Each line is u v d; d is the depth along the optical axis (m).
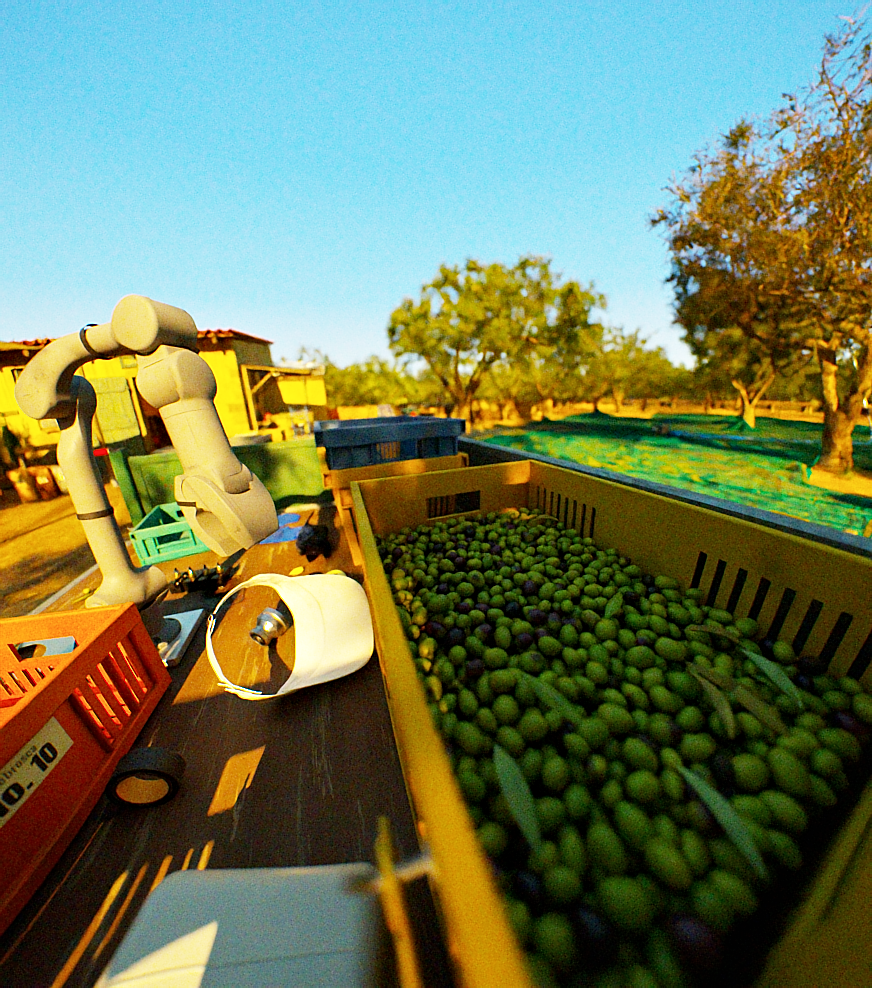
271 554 0.859
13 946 0.186
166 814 0.266
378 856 0.247
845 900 0.072
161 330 0.312
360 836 0.262
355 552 0.769
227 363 6.366
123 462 0.952
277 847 0.249
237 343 6.730
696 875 0.111
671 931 0.094
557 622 0.273
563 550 0.417
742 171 3.030
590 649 0.242
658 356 18.020
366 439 0.670
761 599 0.286
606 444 6.589
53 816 0.225
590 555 0.383
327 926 0.139
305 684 0.406
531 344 7.918
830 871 0.100
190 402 0.341
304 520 1.119
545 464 0.539
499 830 0.135
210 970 0.122
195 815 0.268
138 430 5.948
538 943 0.096
